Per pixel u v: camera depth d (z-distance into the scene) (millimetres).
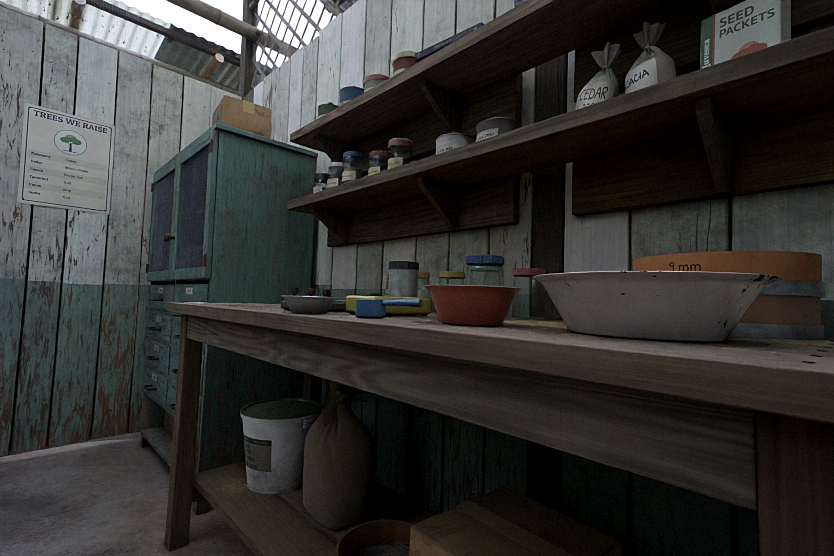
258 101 2649
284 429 1362
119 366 2353
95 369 2282
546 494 1098
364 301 753
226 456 1698
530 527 843
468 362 547
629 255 994
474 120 1307
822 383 281
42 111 2155
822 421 280
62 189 2199
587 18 959
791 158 766
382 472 1572
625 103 783
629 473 968
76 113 2247
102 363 2302
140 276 2428
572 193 1059
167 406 1977
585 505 1024
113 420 2332
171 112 2551
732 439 347
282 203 1879
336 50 2000
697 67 910
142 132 2447
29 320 2108
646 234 960
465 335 499
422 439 1432
